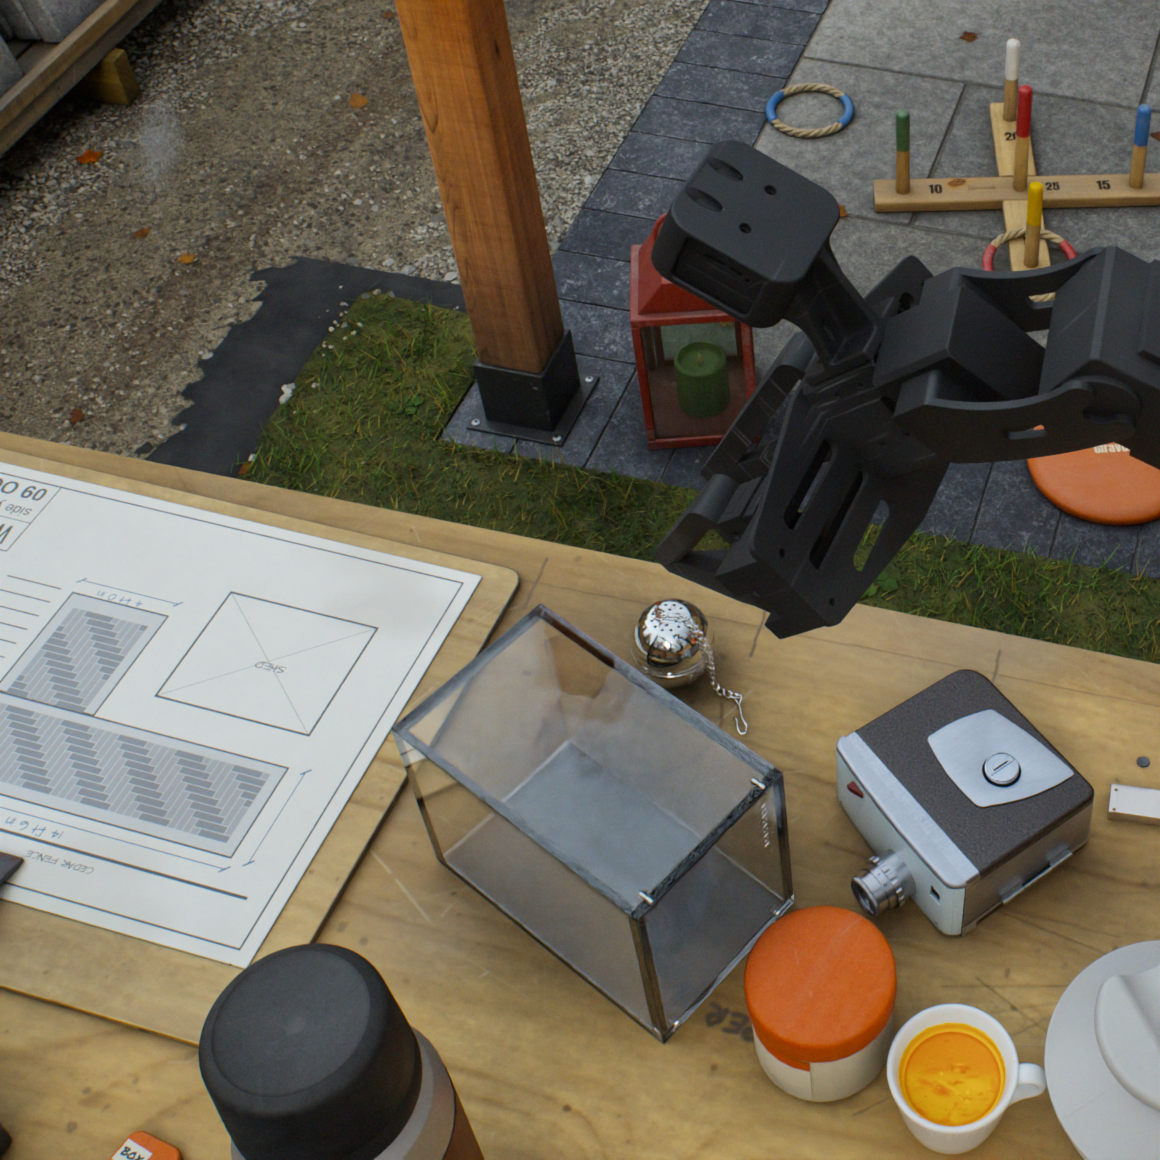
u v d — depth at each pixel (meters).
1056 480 2.324
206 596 1.113
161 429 2.390
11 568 1.125
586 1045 0.917
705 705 1.071
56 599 1.108
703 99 2.964
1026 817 0.957
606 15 3.138
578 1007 0.932
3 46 2.687
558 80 2.996
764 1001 0.858
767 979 0.865
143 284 2.600
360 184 2.779
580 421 2.418
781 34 3.109
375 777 1.023
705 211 0.544
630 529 2.277
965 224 2.742
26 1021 0.920
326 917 0.961
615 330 2.551
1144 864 0.999
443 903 0.973
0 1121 0.882
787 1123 0.890
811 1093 0.884
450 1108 0.708
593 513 2.295
